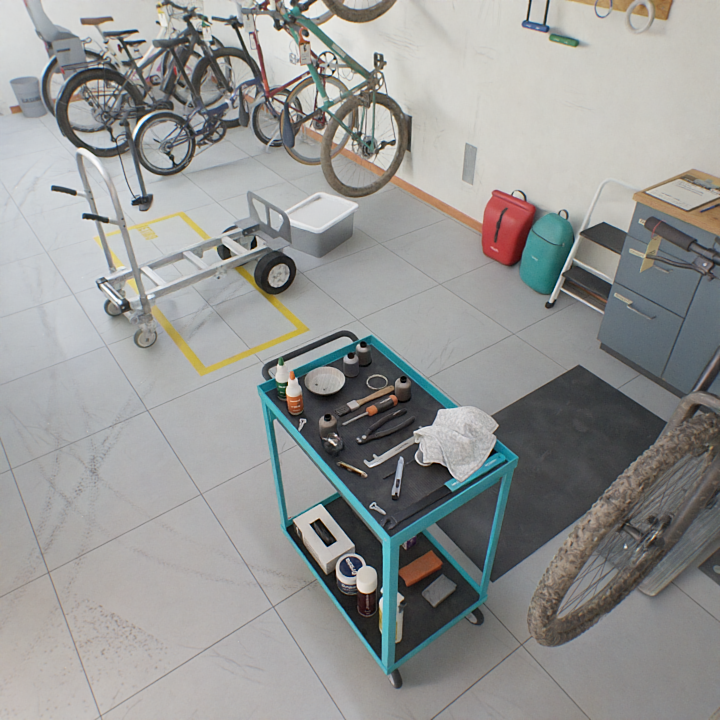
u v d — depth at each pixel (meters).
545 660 2.057
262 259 3.567
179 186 4.860
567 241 3.462
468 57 3.756
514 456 1.629
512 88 3.576
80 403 3.008
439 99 4.100
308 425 1.760
